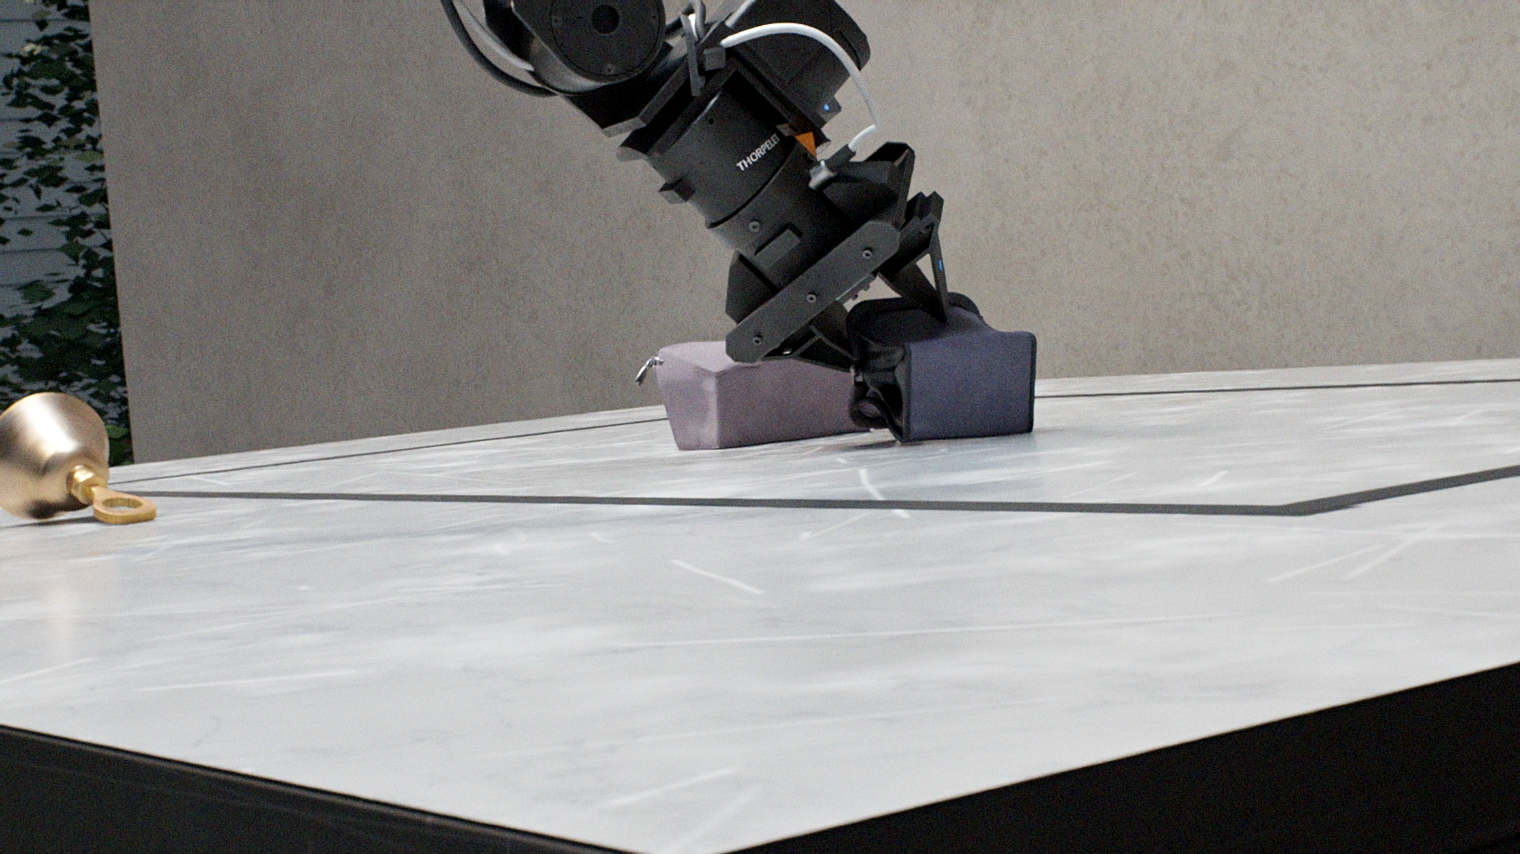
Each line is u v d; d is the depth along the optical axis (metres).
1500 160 1.962
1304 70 2.110
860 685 0.517
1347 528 0.731
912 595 0.662
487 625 0.679
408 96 3.330
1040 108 2.369
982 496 0.952
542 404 3.135
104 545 1.100
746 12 1.274
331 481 1.447
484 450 1.655
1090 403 1.571
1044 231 2.381
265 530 1.105
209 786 0.490
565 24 1.246
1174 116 2.233
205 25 3.806
